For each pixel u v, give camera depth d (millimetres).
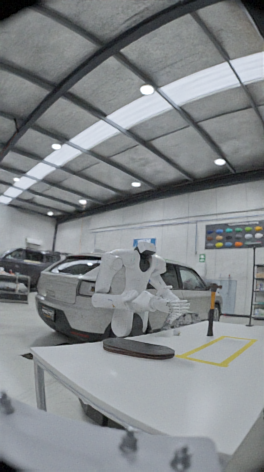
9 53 2917
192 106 4901
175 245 9240
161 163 7975
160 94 4465
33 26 2397
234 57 3167
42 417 259
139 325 1498
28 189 10667
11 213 13177
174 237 9337
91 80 4140
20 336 3022
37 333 3404
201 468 168
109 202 12381
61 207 13431
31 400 1365
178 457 178
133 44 3162
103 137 6594
